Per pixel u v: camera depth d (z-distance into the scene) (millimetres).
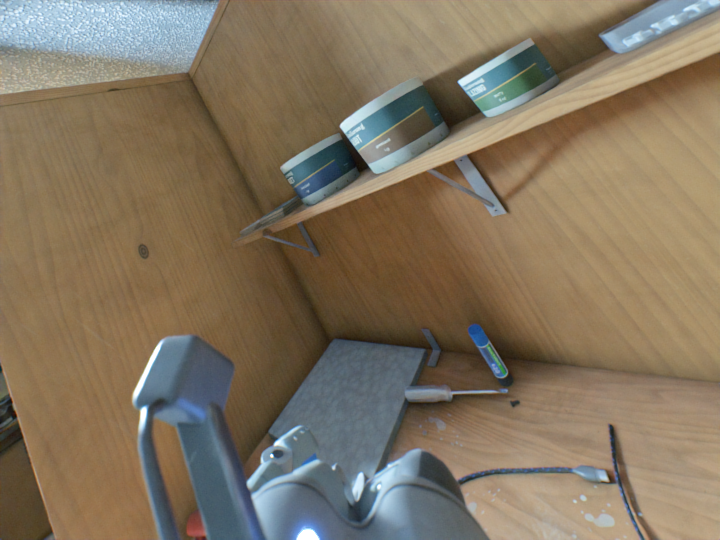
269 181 913
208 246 840
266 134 859
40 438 518
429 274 595
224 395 91
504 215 468
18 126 719
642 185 353
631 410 370
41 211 667
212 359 92
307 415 644
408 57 509
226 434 84
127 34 1091
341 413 599
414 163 367
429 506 80
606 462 340
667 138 330
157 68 1377
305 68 684
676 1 302
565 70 365
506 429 425
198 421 82
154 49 1246
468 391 490
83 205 718
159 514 61
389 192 611
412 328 664
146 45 1198
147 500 554
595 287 411
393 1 502
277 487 88
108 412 579
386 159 410
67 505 501
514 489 362
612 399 390
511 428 423
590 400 402
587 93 242
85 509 510
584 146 380
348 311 809
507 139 438
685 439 323
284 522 79
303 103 718
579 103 247
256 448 653
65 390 561
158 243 771
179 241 803
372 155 426
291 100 746
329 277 828
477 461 409
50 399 546
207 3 1168
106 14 965
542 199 427
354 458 497
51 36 929
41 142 730
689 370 367
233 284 830
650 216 355
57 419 539
